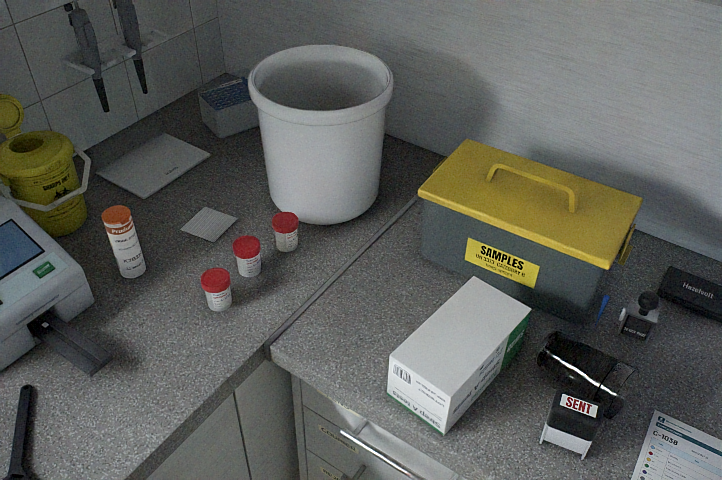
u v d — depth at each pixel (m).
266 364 1.108
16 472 0.813
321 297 1.058
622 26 1.018
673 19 0.971
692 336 1.011
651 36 1.002
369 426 1.027
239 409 1.090
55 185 1.085
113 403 0.902
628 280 1.100
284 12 1.402
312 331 1.004
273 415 1.213
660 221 1.167
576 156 1.191
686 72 1.002
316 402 1.086
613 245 0.935
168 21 1.408
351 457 1.127
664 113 1.056
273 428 1.236
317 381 0.956
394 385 0.893
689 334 1.014
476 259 1.051
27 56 1.171
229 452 1.121
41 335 0.946
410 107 1.349
